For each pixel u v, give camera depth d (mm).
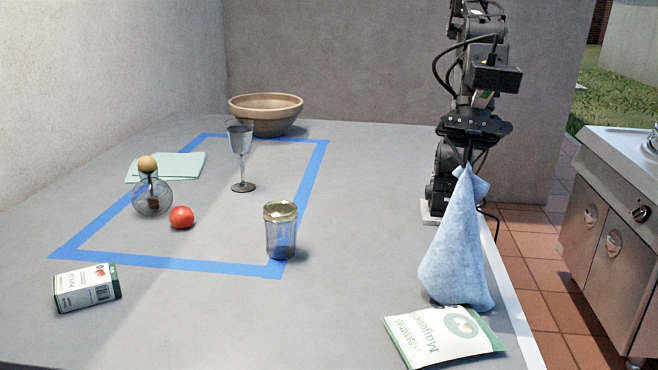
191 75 2380
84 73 1501
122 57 1721
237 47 2861
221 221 1104
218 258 956
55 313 784
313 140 1690
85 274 818
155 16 1952
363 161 1502
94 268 836
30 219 1089
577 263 2044
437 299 818
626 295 1622
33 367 678
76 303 788
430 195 1121
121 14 1692
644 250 1534
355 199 1235
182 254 966
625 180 1685
